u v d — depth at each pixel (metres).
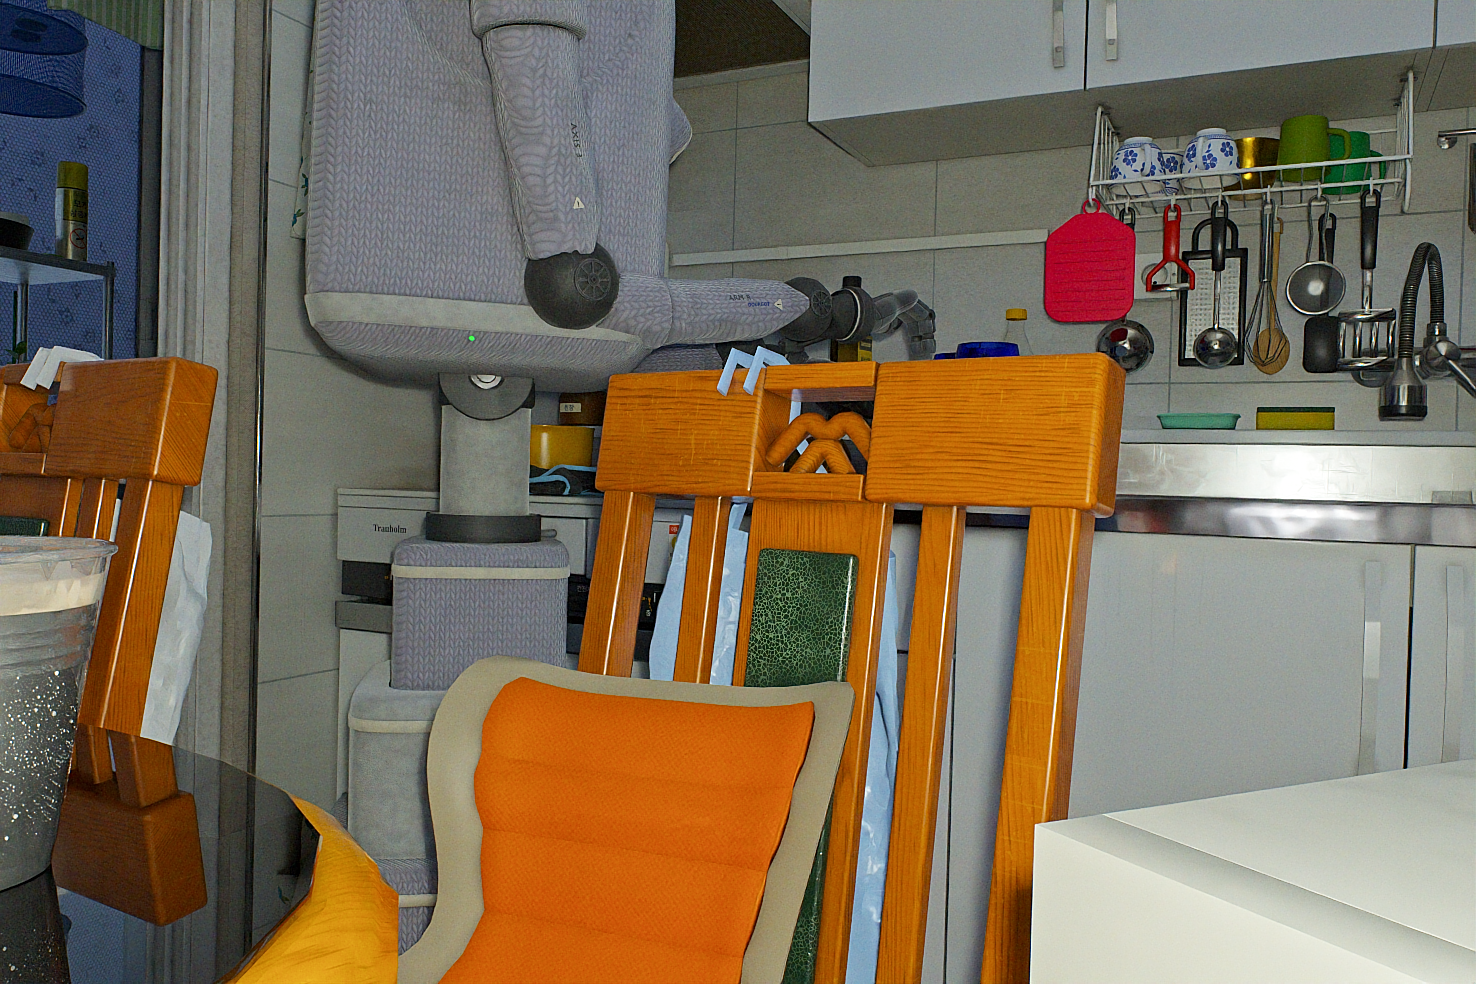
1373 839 0.311
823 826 0.668
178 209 1.645
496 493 1.264
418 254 1.085
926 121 1.815
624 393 0.894
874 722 0.823
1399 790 0.364
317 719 1.814
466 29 1.100
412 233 1.083
